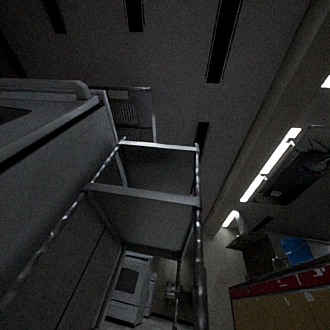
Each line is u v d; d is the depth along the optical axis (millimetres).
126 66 2090
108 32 1857
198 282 307
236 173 2758
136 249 1031
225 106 2225
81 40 1970
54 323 487
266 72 1848
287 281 1706
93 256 687
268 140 2121
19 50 2202
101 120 619
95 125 580
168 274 7065
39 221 386
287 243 1880
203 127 2540
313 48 1388
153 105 1539
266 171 2964
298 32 1547
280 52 1696
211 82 2042
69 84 504
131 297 2184
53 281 459
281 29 1570
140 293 2219
